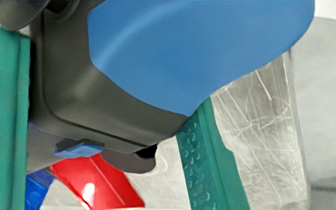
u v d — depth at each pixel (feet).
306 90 4.690
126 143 0.437
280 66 0.893
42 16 0.379
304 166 1.273
